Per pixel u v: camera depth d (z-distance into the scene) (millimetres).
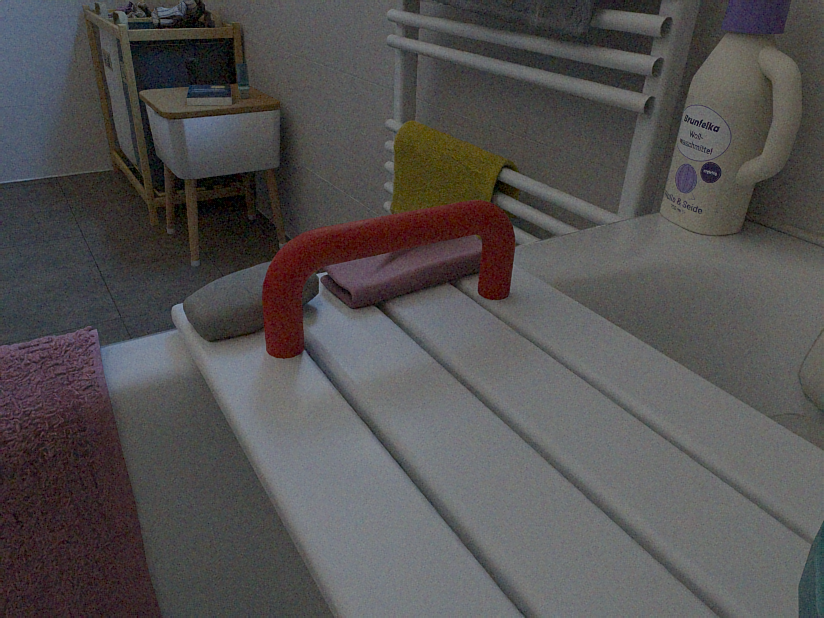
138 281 1808
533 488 336
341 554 295
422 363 433
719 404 405
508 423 395
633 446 368
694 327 655
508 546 303
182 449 469
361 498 325
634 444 369
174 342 485
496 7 881
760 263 658
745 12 624
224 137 1778
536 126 1038
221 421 479
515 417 390
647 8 821
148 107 1806
